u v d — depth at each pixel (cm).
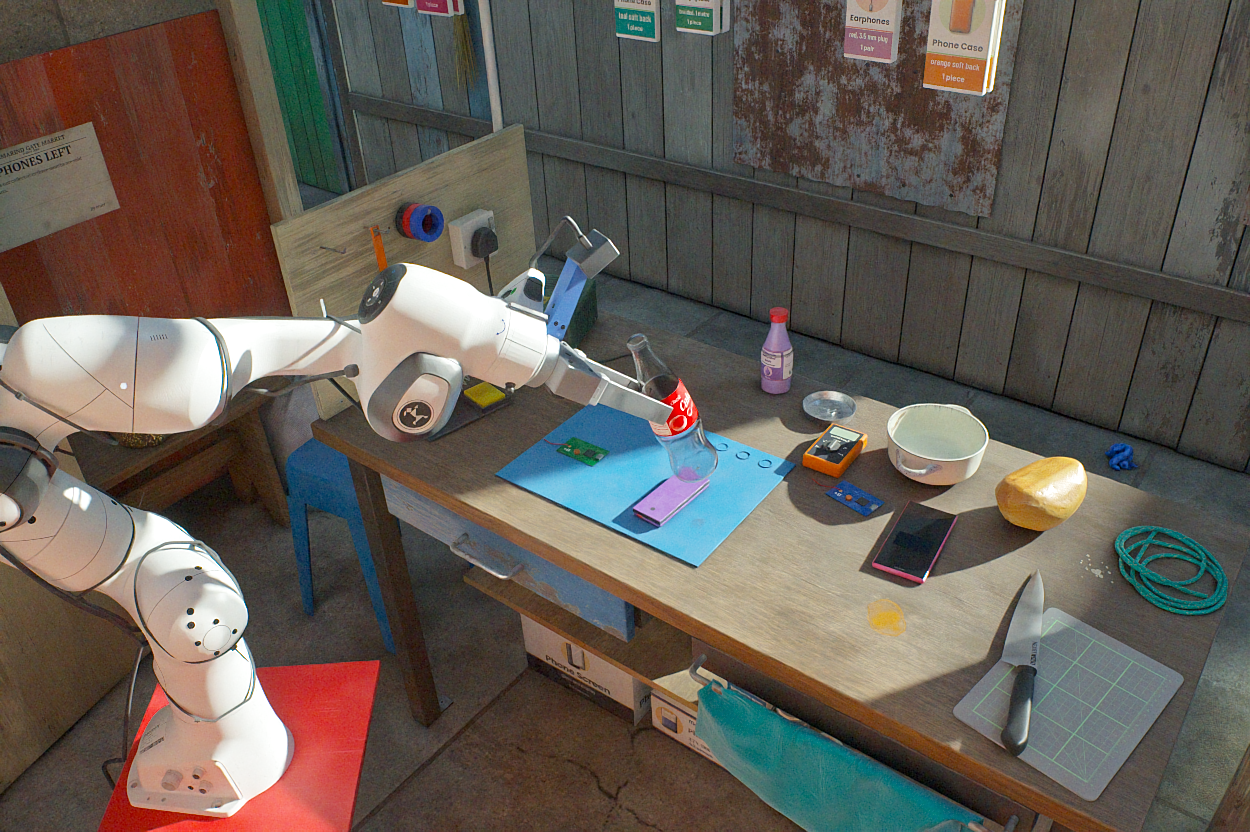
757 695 129.6
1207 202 245.8
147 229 243.6
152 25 228.9
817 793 123.2
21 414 88.1
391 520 184.4
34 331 87.5
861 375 322.6
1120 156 253.7
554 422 169.4
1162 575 132.7
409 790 201.0
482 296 102.8
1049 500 135.9
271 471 261.4
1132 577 131.9
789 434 163.5
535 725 213.3
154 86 233.6
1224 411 267.4
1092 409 291.4
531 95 370.4
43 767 208.5
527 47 360.4
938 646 124.5
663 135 341.7
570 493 152.8
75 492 104.3
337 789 133.6
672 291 373.3
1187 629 124.6
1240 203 241.2
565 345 114.2
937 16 131.0
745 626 128.9
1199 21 228.4
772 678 126.0
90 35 234.1
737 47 305.8
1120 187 257.3
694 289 366.1
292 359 106.2
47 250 225.8
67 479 104.5
